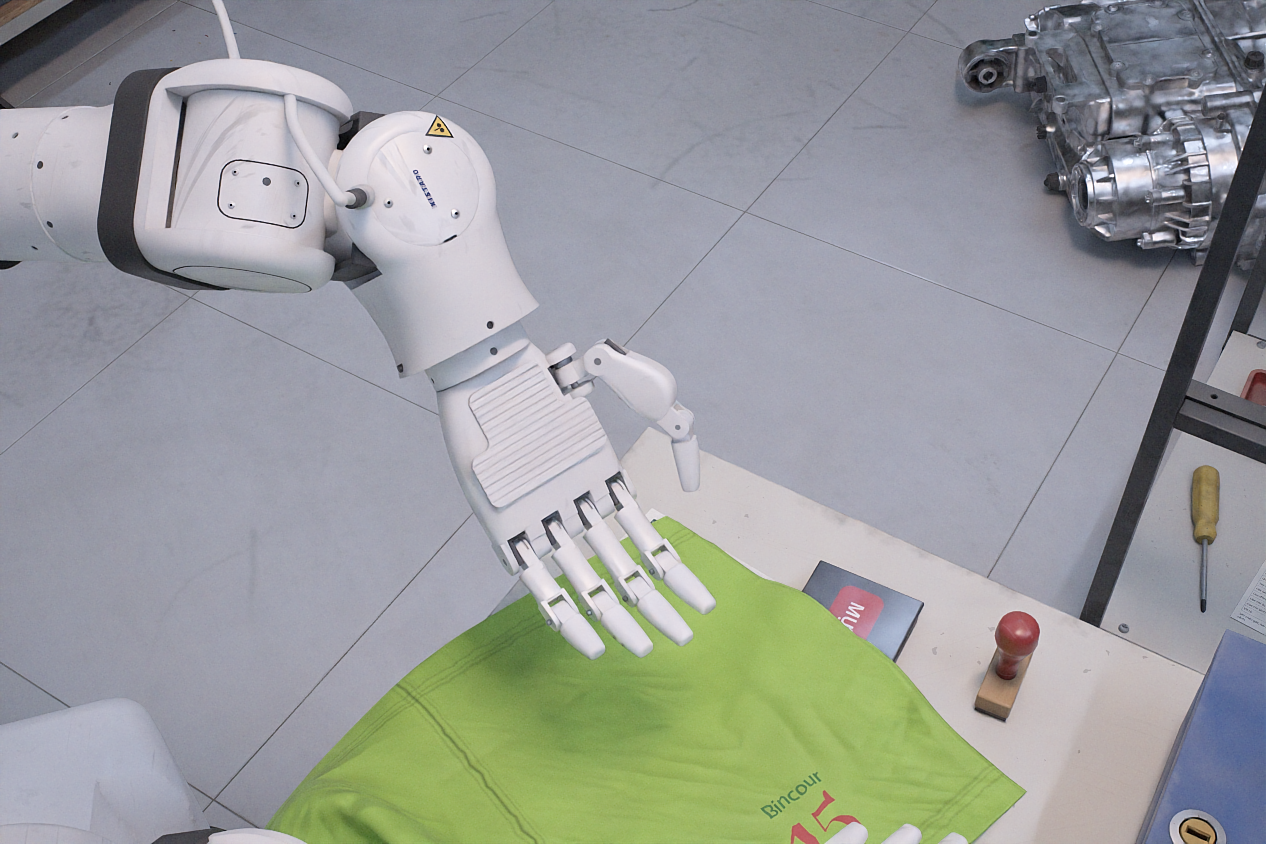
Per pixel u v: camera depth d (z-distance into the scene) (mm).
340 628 1811
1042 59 2230
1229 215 1229
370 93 2576
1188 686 860
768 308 2193
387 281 713
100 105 2563
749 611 888
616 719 846
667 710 850
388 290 718
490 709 852
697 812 802
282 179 692
